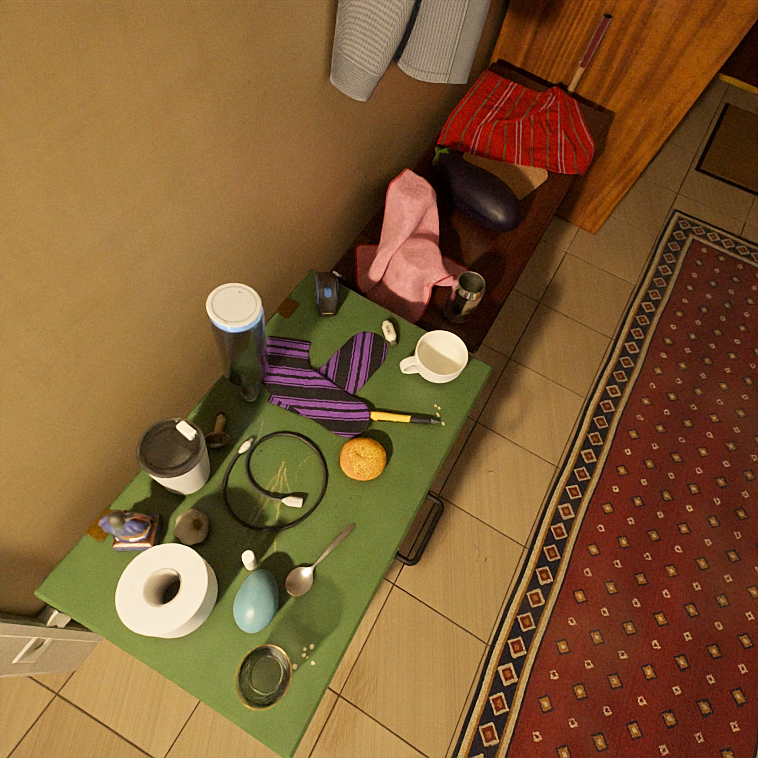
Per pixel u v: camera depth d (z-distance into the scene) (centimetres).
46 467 74.2
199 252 78.9
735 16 138.6
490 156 143.8
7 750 115.9
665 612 143.6
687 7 141.3
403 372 98.0
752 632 144.7
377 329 104.7
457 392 100.9
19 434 66.0
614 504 154.6
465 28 80.8
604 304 187.2
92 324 66.6
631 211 208.5
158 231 68.3
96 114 52.2
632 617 141.9
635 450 163.0
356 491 90.0
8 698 119.3
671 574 148.2
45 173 50.6
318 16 76.9
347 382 98.3
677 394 173.8
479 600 138.9
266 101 75.2
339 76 85.2
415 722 126.0
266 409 94.3
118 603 68.6
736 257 202.9
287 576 83.0
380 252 116.8
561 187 143.1
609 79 160.3
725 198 217.5
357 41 79.7
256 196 85.4
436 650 132.6
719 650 141.6
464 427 159.5
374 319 105.6
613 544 149.5
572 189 190.8
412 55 84.3
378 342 103.1
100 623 77.6
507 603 138.8
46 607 96.1
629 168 176.3
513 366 171.2
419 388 100.2
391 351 102.9
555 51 161.5
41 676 121.3
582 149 150.0
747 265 201.9
